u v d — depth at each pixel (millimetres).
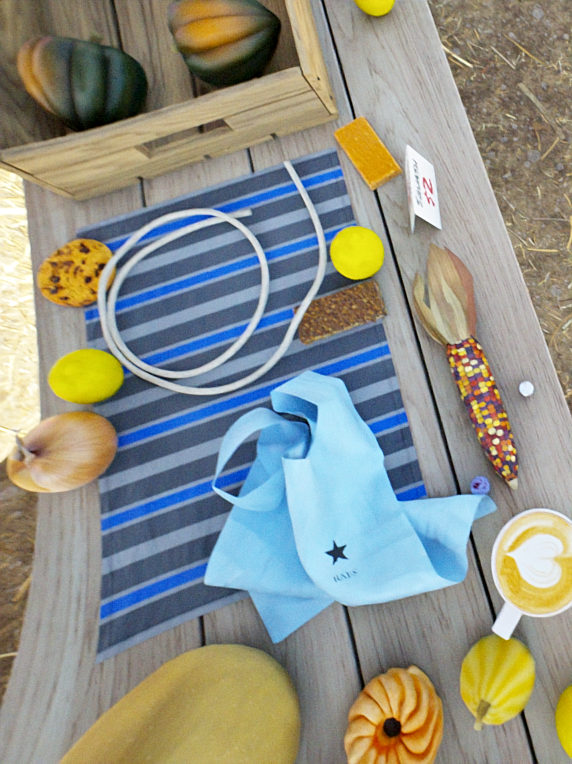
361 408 655
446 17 1676
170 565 609
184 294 701
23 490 1307
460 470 633
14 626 1233
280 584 572
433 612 592
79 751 468
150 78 785
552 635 583
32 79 679
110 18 817
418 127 766
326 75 763
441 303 639
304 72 677
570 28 1655
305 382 632
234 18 691
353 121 759
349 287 699
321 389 623
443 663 577
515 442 641
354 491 614
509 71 1616
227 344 681
